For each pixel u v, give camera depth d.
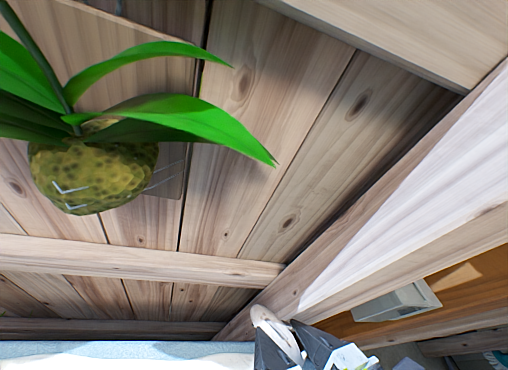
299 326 0.247
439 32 0.135
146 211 0.317
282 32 0.161
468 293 0.340
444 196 0.164
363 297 0.281
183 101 0.125
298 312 0.331
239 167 0.260
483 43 0.141
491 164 0.140
